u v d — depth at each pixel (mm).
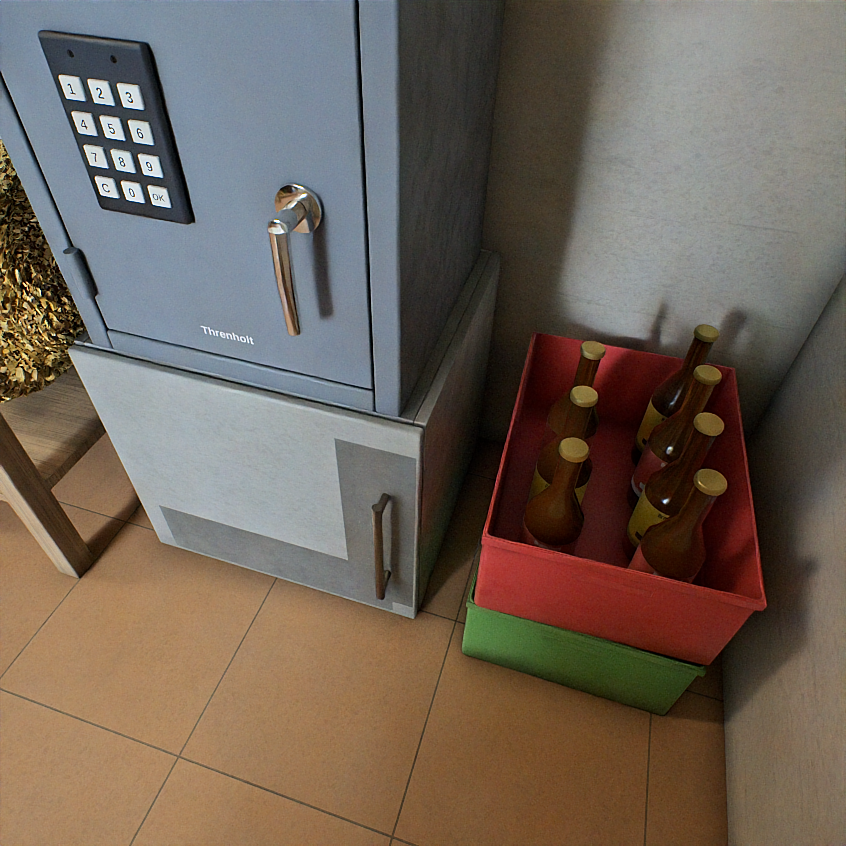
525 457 989
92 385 787
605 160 816
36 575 999
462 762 820
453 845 754
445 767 815
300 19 432
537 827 769
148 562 1021
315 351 649
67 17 482
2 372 760
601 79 754
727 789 802
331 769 810
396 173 486
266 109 484
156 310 680
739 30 682
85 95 511
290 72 459
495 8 665
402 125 466
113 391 782
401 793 792
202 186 551
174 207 564
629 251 891
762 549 876
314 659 913
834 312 824
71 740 826
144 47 473
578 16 718
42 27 494
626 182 827
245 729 842
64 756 812
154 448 845
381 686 888
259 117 490
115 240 627
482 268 907
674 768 821
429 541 904
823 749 606
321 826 764
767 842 670
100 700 864
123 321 710
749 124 740
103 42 477
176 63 481
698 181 800
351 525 828
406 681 894
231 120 499
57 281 725
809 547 736
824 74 686
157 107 502
